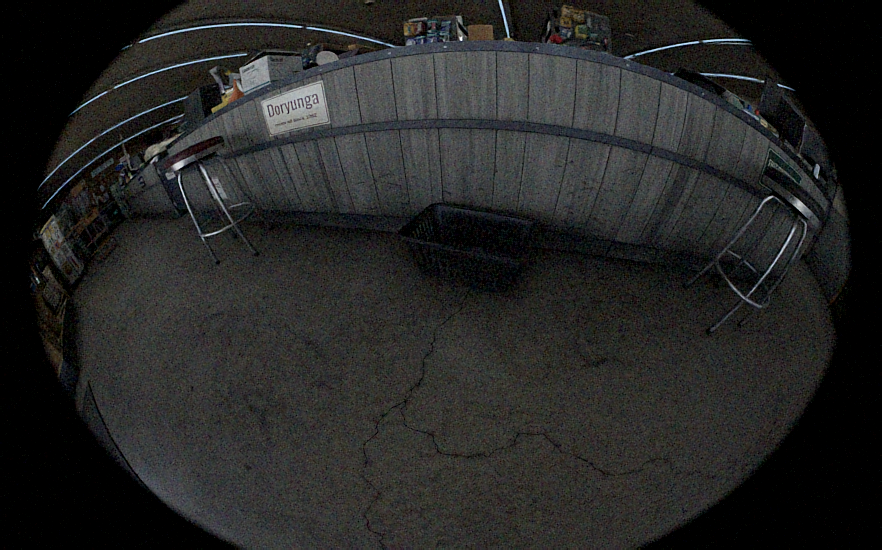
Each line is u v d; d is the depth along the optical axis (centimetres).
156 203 188.5
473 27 154.6
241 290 93.3
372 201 112.6
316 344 72.4
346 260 107.6
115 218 280.7
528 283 91.5
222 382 55.4
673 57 133.0
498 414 52.6
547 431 46.3
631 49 184.3
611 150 66.1
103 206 230.3
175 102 215.0
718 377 42.0
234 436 39.3
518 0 110.6
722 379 40.4
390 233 123.5
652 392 48.2
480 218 95.8
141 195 191.1
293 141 91.3
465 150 82.9
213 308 83.6
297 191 118.2
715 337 56.1
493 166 85.3
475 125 72.8
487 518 24.3
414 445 45.9
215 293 91.5
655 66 222.9
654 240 86.7
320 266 105.0
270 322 79.2
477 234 101.3
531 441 44.5
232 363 62.6
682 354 55.7
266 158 103.6
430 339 74.1
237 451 34.7
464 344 72.1
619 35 142.5
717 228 67.7
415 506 29.0
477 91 63.5
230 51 131.2
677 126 47.6
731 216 59.8
